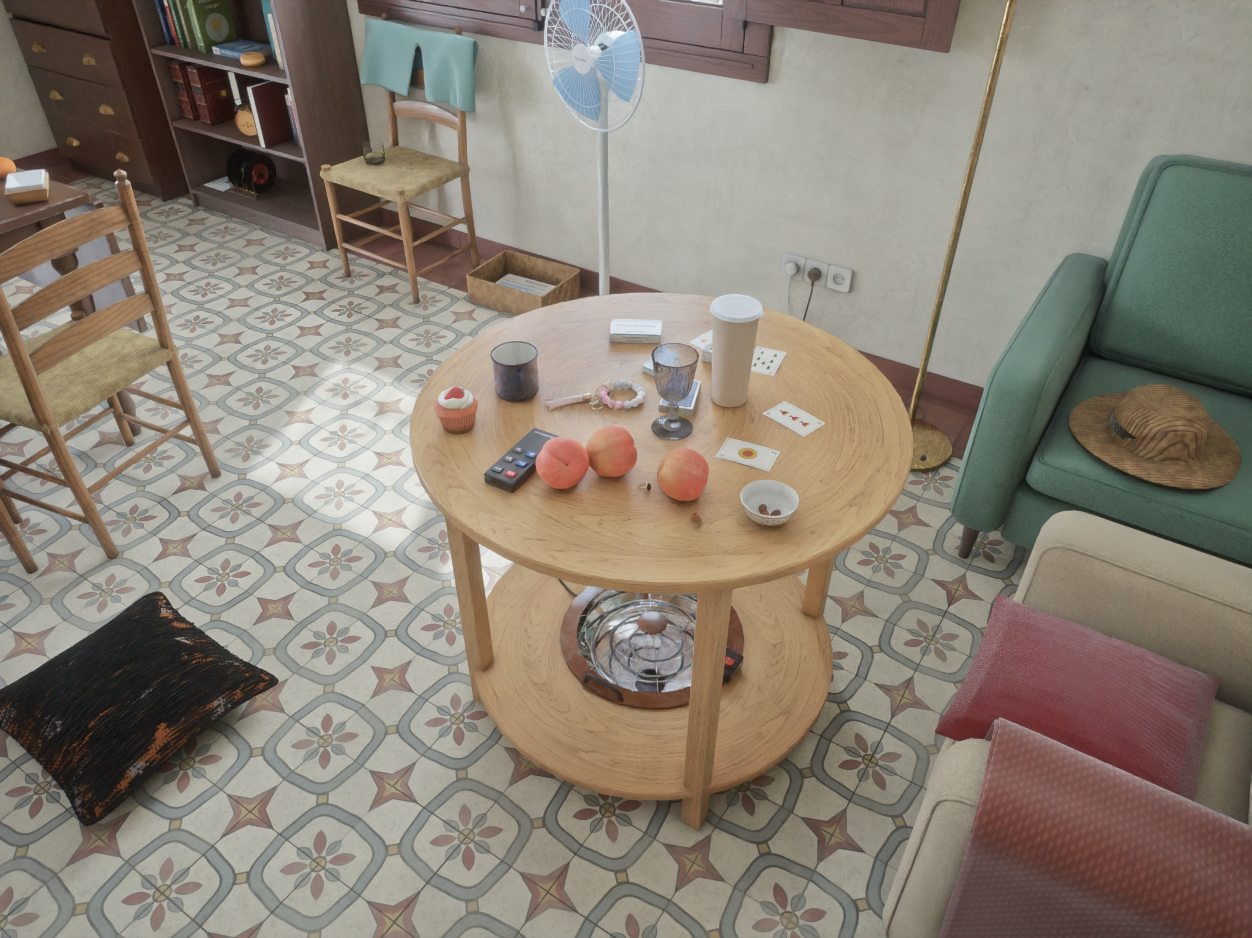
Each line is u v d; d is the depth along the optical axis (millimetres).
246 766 1915
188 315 3453
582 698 1899
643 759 1784
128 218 2170
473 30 3263
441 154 3698
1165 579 1526
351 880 1721
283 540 2465
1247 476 1984
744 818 1821
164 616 2114
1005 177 2547
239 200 4114
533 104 3315
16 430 2866
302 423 2896
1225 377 2224
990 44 2396
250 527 2507
